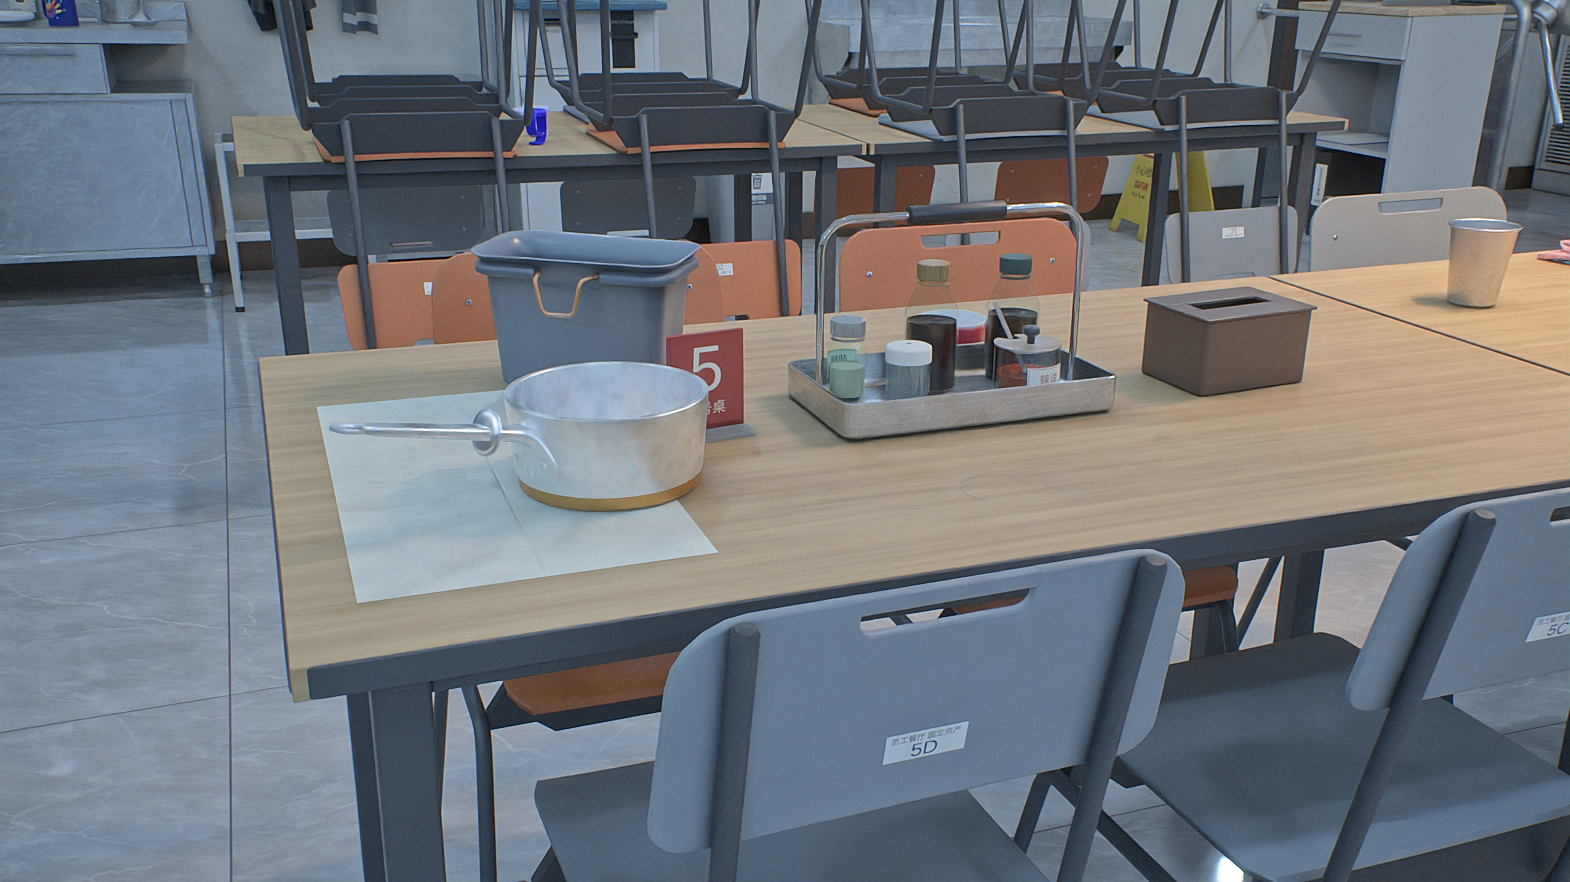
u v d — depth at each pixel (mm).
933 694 942
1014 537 1133
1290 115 3775
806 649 877
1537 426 1407
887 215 1362
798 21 5727
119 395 3901
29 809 2105
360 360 1571
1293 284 1970
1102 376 1446
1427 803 1348
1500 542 1062
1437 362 1613
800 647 874
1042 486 1239
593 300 1421
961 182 3270
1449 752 1429
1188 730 1457
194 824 2068
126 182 4715
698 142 3083
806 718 909
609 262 1511
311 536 1120
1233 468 1287
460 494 1204
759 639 838
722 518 1162
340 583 1041
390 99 3092
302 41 3169
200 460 3444
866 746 944
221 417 3742
